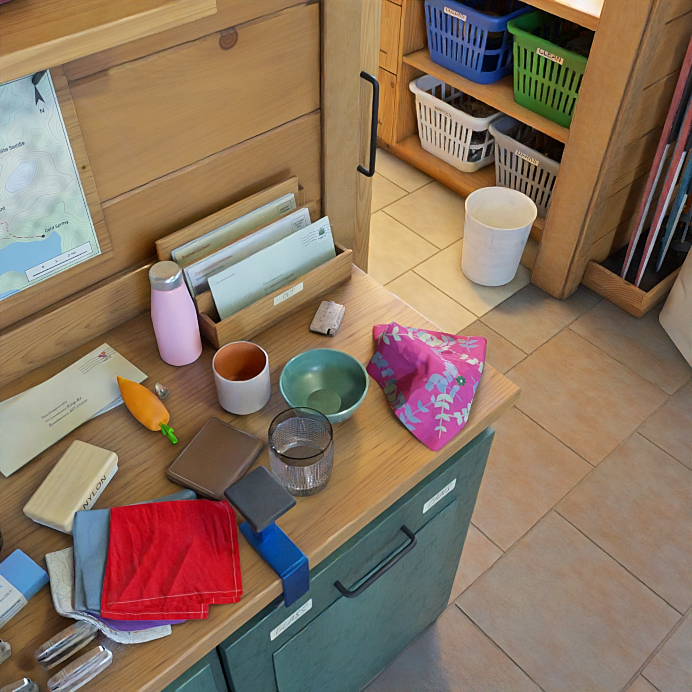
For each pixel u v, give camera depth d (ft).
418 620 5.200
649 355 7.954
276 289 4.016
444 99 9.937
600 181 7.333
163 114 3.505
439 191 9.920
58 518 3.070
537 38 7.598
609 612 6.011
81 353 3.854
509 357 7.897
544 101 8.056
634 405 7.481
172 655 2.816
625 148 7.396
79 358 3.830
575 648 5.808
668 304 8.095
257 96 3.831
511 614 5.984
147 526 3.122
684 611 6.029
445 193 9.892
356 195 5.089
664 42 6.668
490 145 9.979
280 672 3.795
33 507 3.102
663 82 7.131
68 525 3.071
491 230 8.021
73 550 3.044
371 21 4.268
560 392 7.579
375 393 3.708
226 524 3.188
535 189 8.725
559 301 8.503
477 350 3.839
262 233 3.980
